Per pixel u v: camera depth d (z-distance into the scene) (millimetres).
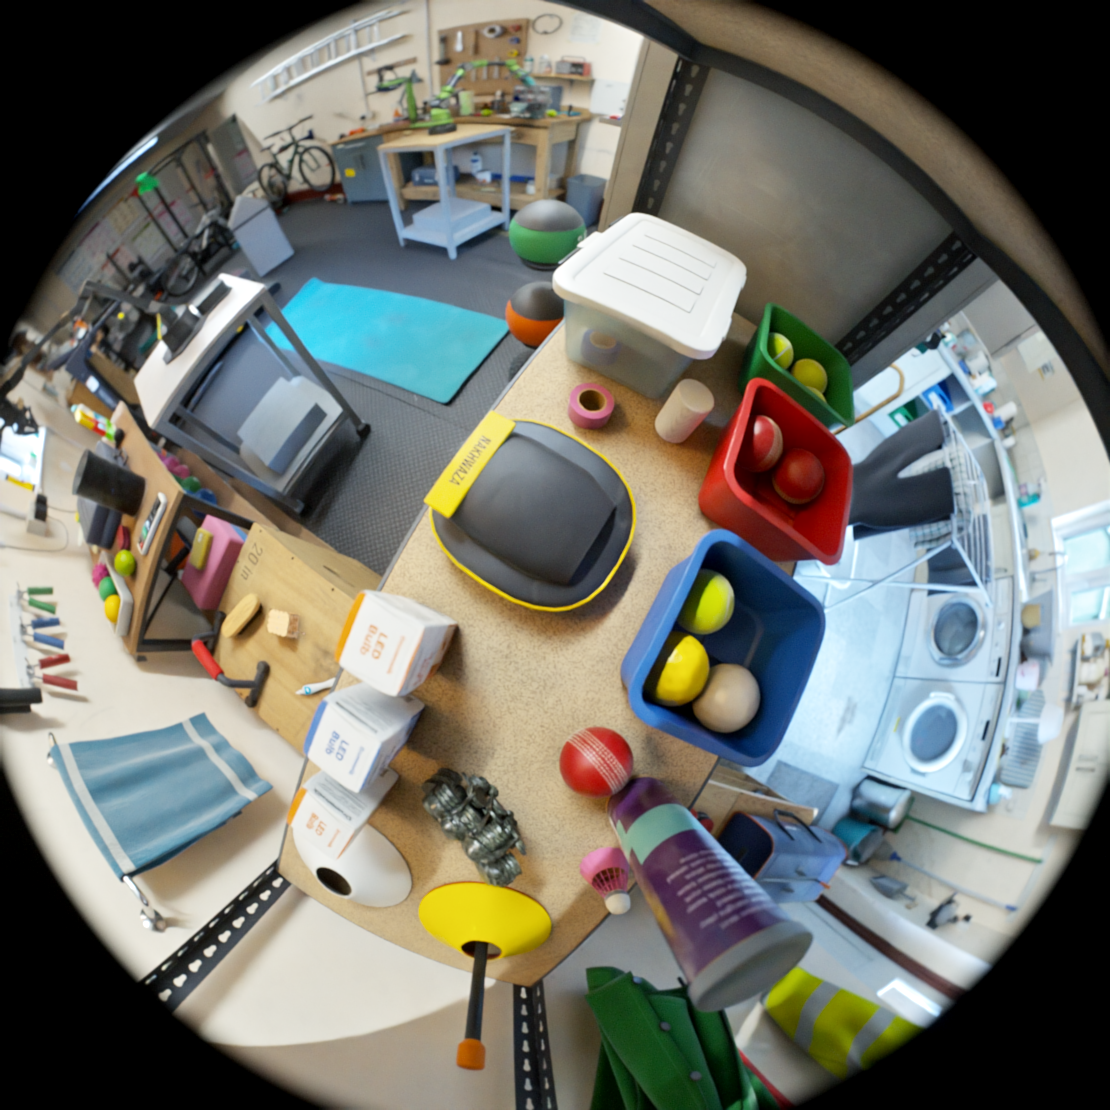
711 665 346
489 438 293
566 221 509
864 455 1600
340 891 253
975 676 757
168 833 129
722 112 125
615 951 404
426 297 1466
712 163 221
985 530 514
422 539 343
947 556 685
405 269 1503
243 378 1297
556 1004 231
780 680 287
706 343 266
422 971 229
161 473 373
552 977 299
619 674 340
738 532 357
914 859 673
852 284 274
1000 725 463
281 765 513
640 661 251
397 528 1259
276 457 952
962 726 702
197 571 570
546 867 295
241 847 250
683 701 279
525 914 263
